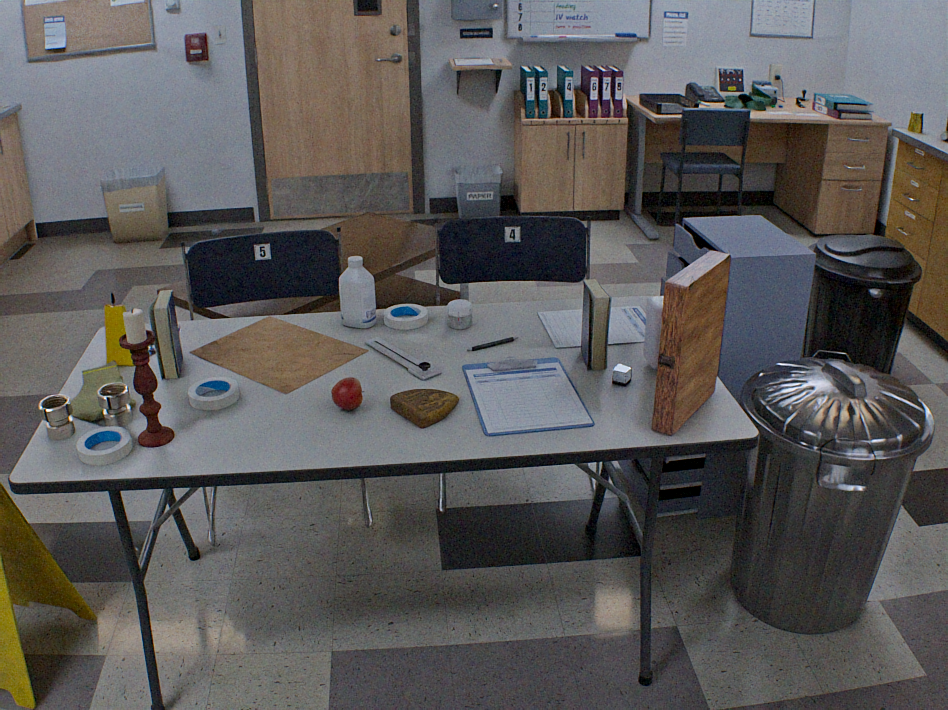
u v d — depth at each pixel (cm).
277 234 279.6
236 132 529.9
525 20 511.8
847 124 480.9
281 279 284.2
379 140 538.8
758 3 515.5
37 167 527.1
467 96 531.6
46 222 543.5
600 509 256.7
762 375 221.7
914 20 448.8
